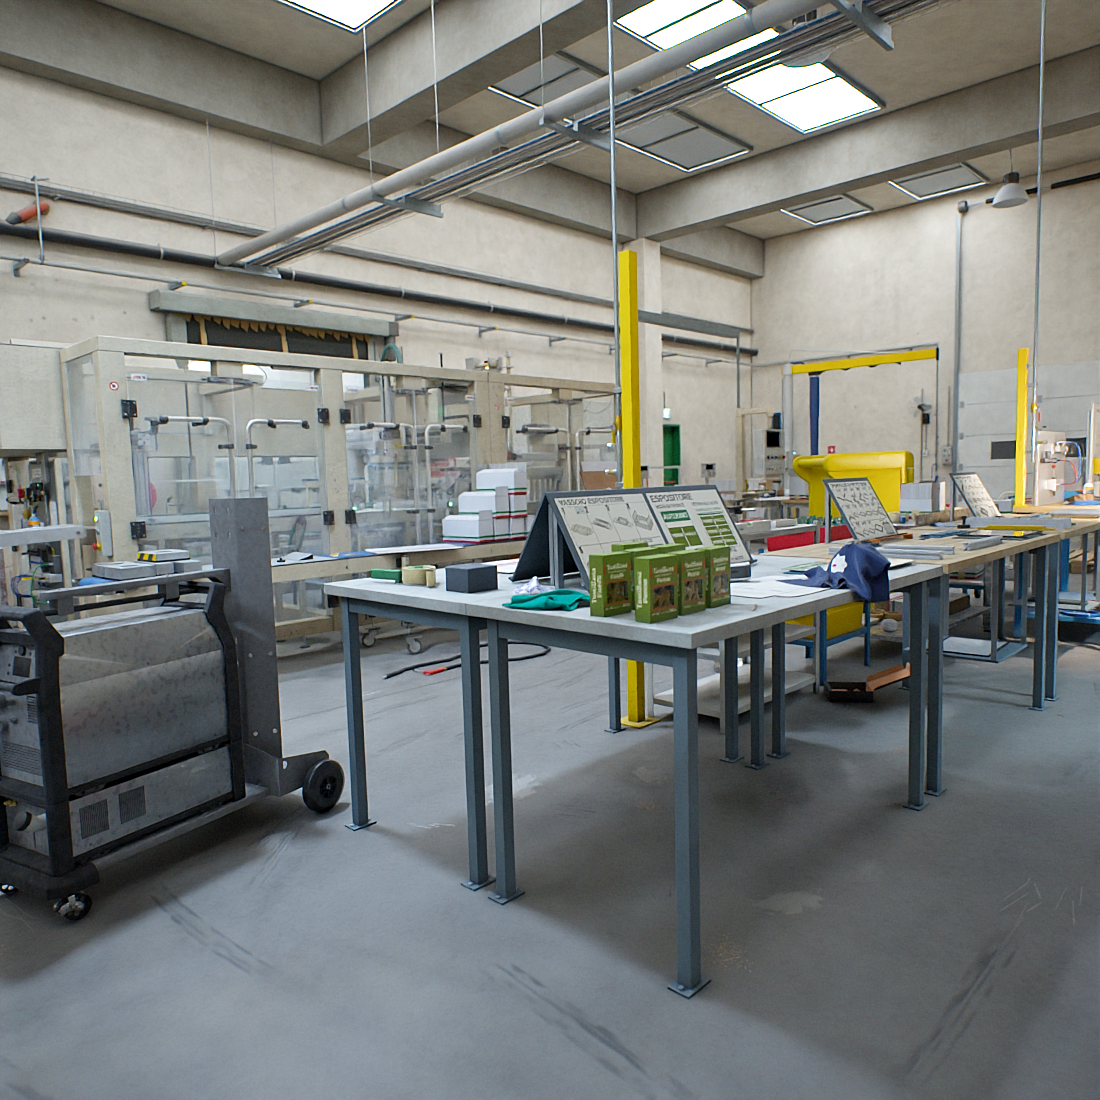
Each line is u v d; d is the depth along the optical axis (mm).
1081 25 9209
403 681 4921
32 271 8219
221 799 2737
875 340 16013
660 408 14897
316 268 10430
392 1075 1672
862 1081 1621
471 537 6243
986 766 3285
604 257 14333
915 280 15405
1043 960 1997
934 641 2982
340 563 5311
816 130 11731
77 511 5190
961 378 14924
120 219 8774
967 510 5369
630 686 3966
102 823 2385
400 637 6290
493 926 2215
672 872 2486
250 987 1976
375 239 11028
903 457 6399
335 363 5768
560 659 5393
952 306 15000
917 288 15393
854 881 2403
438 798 3110
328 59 9502
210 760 2697
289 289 10182
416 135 11041
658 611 1919
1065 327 13811
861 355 16227
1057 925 2146
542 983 1961
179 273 9233
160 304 8815
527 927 2206
